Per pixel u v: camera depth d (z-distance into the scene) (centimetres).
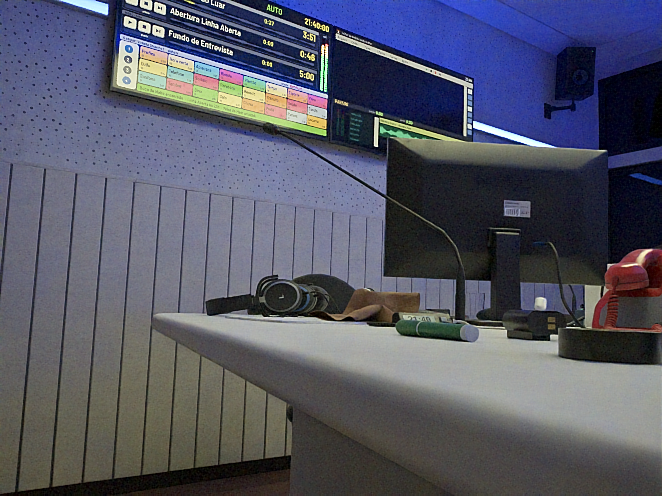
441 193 125.7
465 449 18.1
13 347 218.0
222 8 268.6
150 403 246.0
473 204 126.2
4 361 216.0
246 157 280.4
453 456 18.7
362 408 25.2
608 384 23.7
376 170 327.5
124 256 243.8
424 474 20.7
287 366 35.6
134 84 242.6
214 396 262.8
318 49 299.0
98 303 236.6
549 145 419.7
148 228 250.4
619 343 35.5
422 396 21.3
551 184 128.1
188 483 253.5
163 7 252.1
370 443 24.7
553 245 127.2
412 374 24.8
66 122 234.2
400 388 22.9
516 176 127.3
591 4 360.0
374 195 325.5
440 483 19.7
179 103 253.7
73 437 227.9
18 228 221.6
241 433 269.3
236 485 254.0
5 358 216.3
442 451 19.3
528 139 405.6
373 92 318.8
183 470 252.5
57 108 232.5
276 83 283.0
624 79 452.3
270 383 38.6
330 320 103.3
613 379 25.8
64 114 233.9
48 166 229.0
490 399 18.7
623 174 448.8
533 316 63.3
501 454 16.5
